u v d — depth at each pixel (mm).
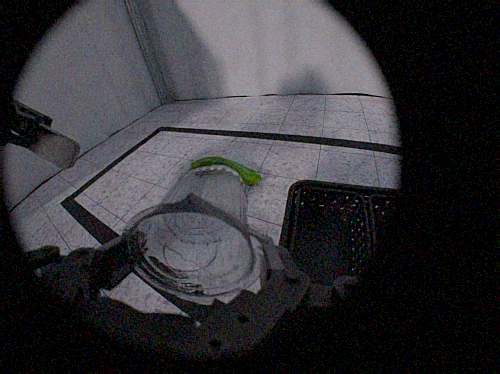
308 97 634
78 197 486
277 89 721
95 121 775
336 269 193
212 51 769
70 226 392
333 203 236
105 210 410
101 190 484
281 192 324
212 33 719
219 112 728
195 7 680
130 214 379
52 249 74
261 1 559
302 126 485
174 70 942
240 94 833
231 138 531
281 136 471
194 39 772
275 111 604
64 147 120
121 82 853
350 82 563
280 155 409
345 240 217
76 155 126
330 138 410
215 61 791
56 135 118
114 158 631
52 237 374
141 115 974
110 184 497
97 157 683
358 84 553
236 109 707
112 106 834
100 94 785
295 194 258
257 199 326
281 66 651
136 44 885
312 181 245
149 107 1028
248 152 452
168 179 446
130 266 97
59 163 121
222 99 858
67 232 378
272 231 268
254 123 571
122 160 601
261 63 692
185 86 973
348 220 234
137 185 459
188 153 525
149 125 824
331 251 213
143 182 463
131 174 512
